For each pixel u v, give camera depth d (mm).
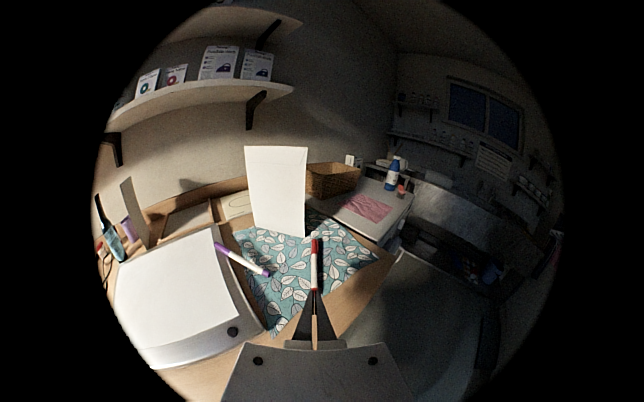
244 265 221
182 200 353
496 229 556
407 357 507
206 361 61
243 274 220
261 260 258
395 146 1516
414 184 1020
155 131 174
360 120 987
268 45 294
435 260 1111
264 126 520
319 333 86
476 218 687
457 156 1037
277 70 407
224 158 453
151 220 247
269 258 267
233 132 433
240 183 535
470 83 558
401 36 557
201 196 416
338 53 533
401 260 1376
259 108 461
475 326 502
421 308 855
